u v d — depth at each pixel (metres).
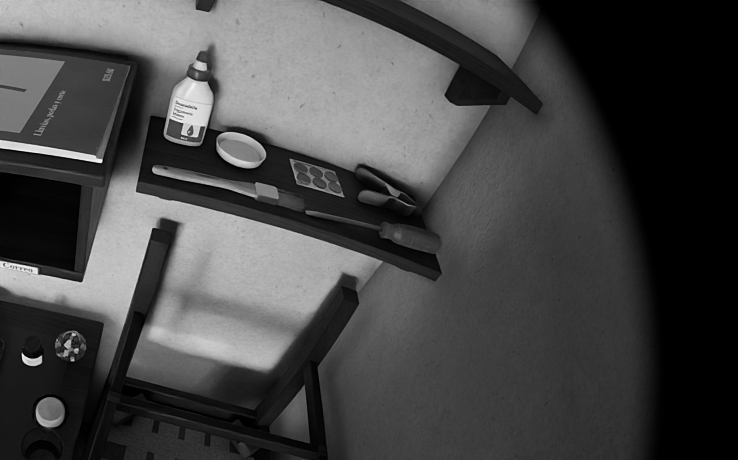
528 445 0.311
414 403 0.541
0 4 0.497
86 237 0.479
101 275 0.939
